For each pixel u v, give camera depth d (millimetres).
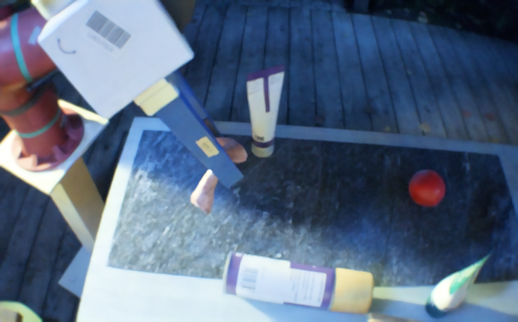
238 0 2754
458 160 683
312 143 697
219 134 326
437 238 588
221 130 712
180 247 574
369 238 589
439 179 595
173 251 570
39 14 618
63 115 907
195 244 578
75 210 1084
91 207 1157
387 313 518
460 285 415
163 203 618
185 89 298
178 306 521
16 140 927
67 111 990
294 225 601
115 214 604
